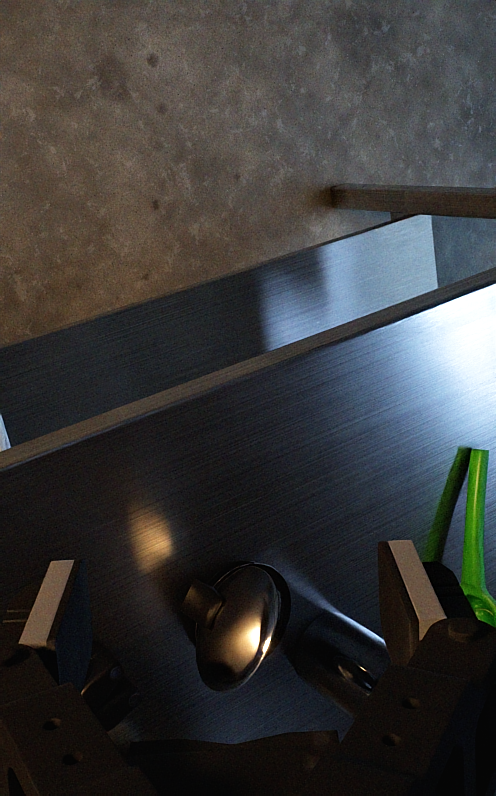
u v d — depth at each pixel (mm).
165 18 1592
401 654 188
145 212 1635
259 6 1680
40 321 1572
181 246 1684
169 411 720
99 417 720
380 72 1842
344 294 1612
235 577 727
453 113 1957
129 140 1596
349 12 1780
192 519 749
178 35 1609
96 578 714
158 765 141
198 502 749
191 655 773
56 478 681
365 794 120
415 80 1890
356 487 834
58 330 1354
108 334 1395
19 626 191
